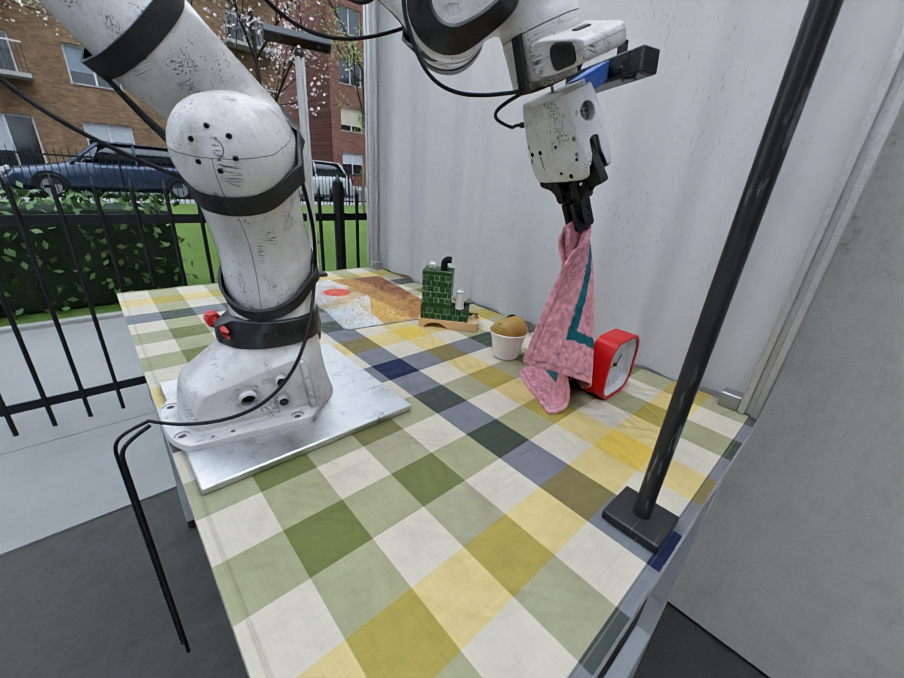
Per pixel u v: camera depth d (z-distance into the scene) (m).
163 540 1.241
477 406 0.613
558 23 0.395
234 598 0.318
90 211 2.784
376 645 0.294
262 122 0.358
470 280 1.132
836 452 0.798
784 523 0.894
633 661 0.813
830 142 0.538
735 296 0.663
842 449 0.790
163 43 0.371
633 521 0.406
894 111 0.460
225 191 0.366
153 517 1.317
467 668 0.284
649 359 0.790
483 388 0.667
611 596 0.342
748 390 0.633
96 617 1.023
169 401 0.533
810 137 0.556
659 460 0.381
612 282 0.818
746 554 0.969
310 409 0.537
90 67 0.376
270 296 0.474
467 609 0.323
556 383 0.652
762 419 0.880
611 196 0.767
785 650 0.952
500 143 0.941
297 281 0.489
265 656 0.282
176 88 0.410
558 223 0.879
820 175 0.551
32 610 1.027
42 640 0.966
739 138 0.603
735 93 0.599
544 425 0.577
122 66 0.371
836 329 0.757
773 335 0.593
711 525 1.016
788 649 0.947
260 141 0.356
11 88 0.341
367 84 1.205
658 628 1.098
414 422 0.561
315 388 0.542
